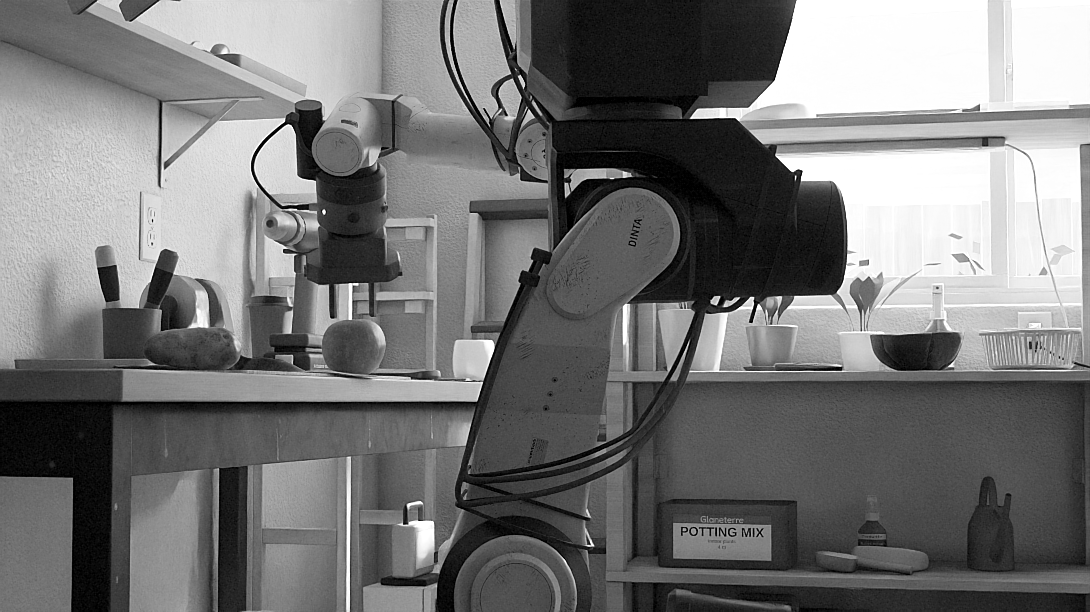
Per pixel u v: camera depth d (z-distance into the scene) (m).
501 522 1.538
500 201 3.795
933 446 3.614
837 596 3.645
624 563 3.374
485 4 3.913
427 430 2.453
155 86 2.734
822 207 1.595
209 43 3.058
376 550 3.893
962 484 3.595
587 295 1.541
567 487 1.541
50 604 2.502
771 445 3.698
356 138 2.015
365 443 2.199
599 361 1.553
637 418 3.773
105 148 2.682
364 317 3.834
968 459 3.595
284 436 1.938
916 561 3.360
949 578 3.234
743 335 3.726
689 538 3.429
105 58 2.508
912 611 3.605
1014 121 3.233
